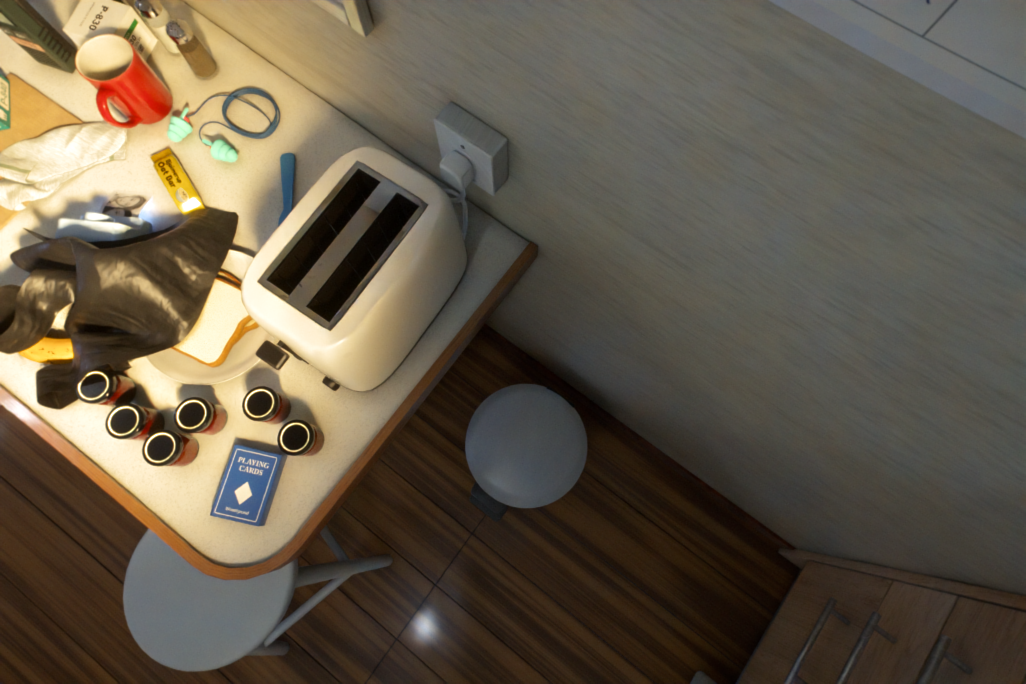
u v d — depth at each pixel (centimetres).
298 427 73.1
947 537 78.4
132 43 90.0
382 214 66.0
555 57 48.5
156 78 87.1
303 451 72.3
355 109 86.6
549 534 145.1
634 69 43.9
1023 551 68.6
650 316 79.7
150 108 87.5
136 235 82.1
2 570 144.5
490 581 142.4
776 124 39.9
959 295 42.4
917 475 69.1
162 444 72.7
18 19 83.1
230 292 79.9
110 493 75.7
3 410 154.3
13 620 141.6
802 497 102.9
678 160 49.2
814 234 46.3
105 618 141.4
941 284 42.6
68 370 76.5
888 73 32.5
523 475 111.2
